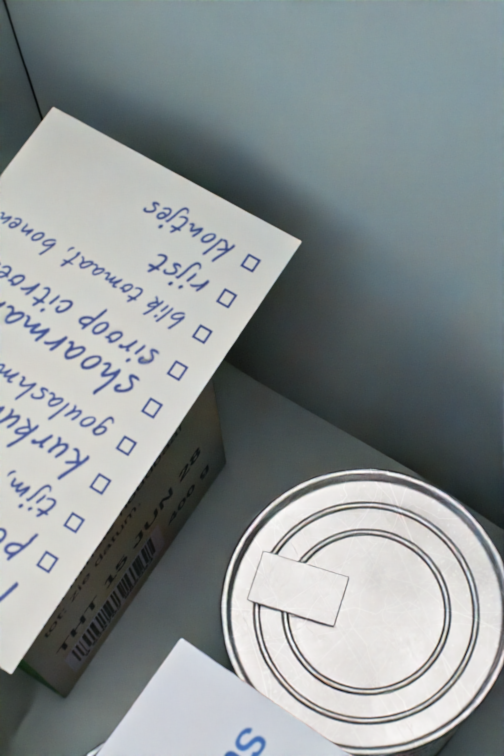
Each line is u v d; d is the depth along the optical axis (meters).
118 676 0.486
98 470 0.343
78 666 0.475
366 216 0.361
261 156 0.373
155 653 0.488
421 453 0.489
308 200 0.374
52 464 0.344
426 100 0.298
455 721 0.370
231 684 0.322
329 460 0.510
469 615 0.383
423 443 0.480
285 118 0.346
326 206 0.370
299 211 0.382
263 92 0.342
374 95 0.309
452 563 0.388
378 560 0.389
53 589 0.333
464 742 0.475
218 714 0.320
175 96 0.373
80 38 0.370
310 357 0.475
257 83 0.340
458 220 0.338
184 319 0.356
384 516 0.393
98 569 0.431
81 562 0.335
